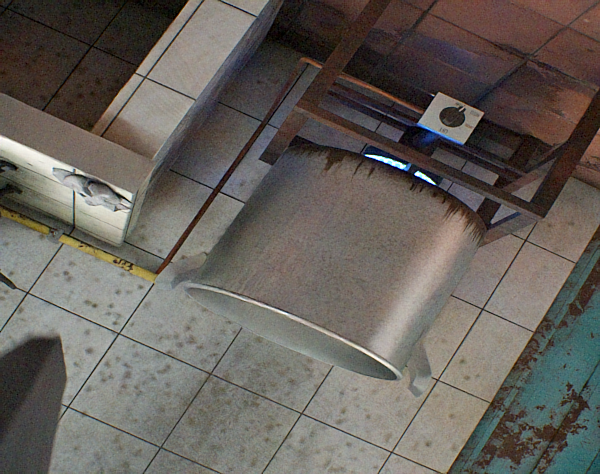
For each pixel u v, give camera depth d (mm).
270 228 2293
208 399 2688
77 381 2658
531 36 2290
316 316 2213
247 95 2824
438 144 2509
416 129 2485
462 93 2695
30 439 102
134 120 2162
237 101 2818
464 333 2791
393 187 2277
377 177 2282
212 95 2495
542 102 2561
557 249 2856
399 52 2625
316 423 2710
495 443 2811
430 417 2746
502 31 2322
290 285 2228
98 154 2108
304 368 2729
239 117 2812
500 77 2530
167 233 2742
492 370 2784
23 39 2778
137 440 2652
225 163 2788
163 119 2170
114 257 2672
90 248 2668
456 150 2536
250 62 2839
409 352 2342
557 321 2854
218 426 2680
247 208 2382
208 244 2750
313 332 2606
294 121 2337
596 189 2896
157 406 2670
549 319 2853
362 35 2289
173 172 2769
